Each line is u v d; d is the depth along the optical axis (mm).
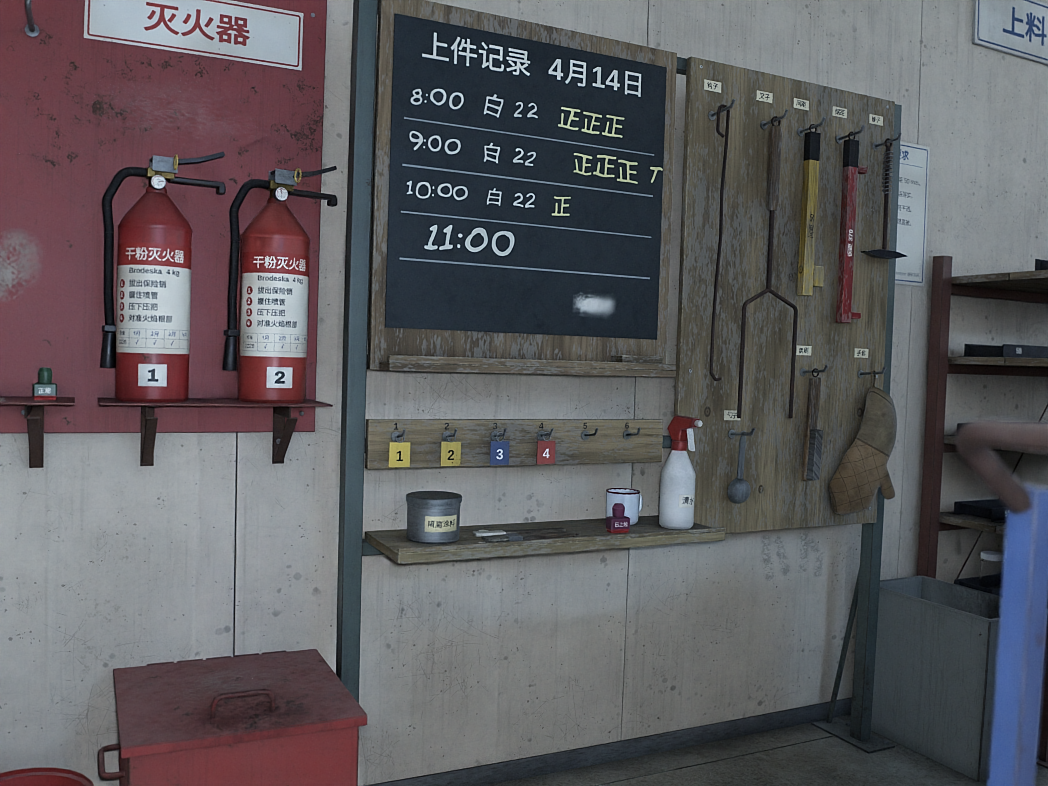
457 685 2149
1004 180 2892
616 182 2045
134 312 1652
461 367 1834
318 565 1991
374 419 1837
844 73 2574
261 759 1522
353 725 1575
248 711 1577
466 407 2123
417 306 1858
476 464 1937
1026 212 2946
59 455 1757
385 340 1835
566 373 1938
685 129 2138
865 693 2493
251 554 1927
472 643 2161
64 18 1704
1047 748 2372
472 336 1916
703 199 2155
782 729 2583
